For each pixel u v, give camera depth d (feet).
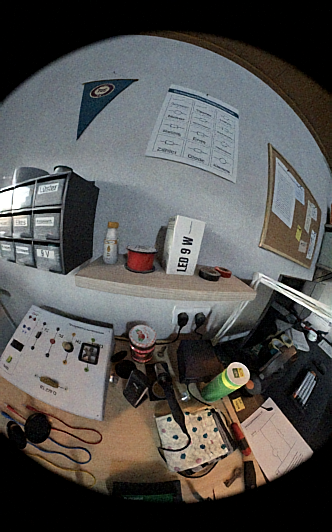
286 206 1.098
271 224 1.160
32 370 0.354
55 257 0.599
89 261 1.030
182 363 0.973
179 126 0.672
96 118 0.486
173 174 0.886
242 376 0.548
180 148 0.779
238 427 0.321
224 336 1.766
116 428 0.323
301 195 1.058
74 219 0.602
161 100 0.499
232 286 0.789
